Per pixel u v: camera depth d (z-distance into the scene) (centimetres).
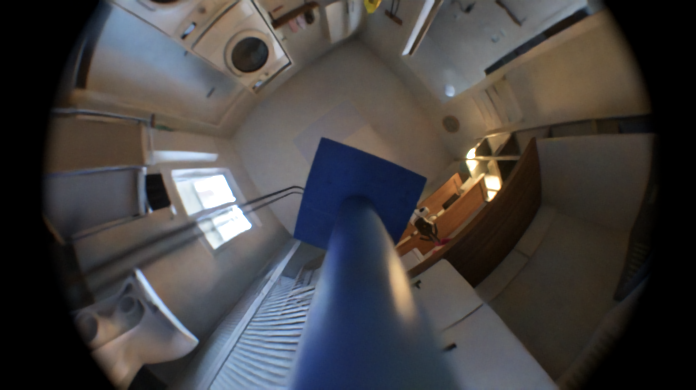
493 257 37.0
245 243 119.9
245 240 122.5
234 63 58.0
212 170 125.6
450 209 84.8
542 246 22.0
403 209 34.6
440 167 190.6
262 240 147.5
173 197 58.2
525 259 26.6
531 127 43.6
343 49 158.9
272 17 57.5
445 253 35.3
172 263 34.8
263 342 20.9
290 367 12.1
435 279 30.4
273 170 193.6
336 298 6.2
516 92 41.5
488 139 97.0
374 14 86.3
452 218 86.0
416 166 191.0
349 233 14.6
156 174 40.2
